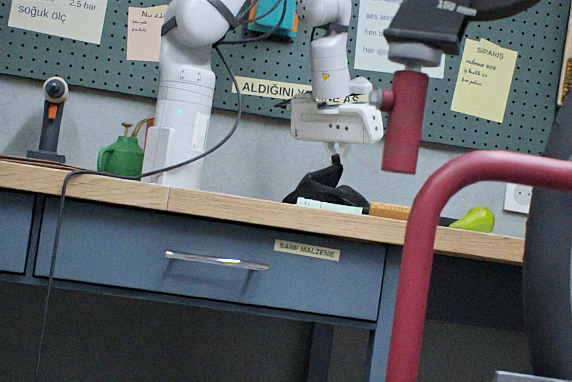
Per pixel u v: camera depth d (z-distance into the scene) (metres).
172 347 2.569
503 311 2.614
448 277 2.596
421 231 0.835
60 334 2.534
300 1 2.249
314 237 1.990
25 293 2.524
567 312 0.917
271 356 2.600
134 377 2.556
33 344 2.525
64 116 2.541
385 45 2.622
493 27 2.660
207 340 2.580
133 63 2.540
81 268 1.932
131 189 1.912
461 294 2.600
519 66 2.668
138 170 2.203
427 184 0.842
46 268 1.924
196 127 1.987
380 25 2.621
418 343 0.836
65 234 1.929
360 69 2.614
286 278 1.982
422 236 0.835
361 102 2.293
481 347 2.671
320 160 2.622
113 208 1.941
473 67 2.651
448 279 2.596
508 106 2.663
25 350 2.523
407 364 0.832
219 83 2.567
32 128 2.531
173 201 1.922
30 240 1.937
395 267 2.024
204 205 1.929
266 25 2.542
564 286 0.916
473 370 2.668
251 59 2.578
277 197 2.607
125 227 1.944
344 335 2.625
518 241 2.007
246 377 2.592
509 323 2.615
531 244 0.923
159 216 1.952
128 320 2.555
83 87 2.548
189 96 1.980
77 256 1.932
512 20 2.667
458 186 0.842
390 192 2.645
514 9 0.826
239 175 2.595
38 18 2.511
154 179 1.983
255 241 1.975
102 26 2.531
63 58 2.519
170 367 2.567
